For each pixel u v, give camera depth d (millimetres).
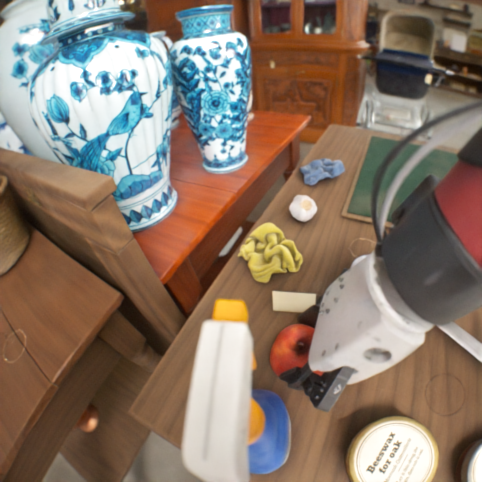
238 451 86
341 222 517
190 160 672
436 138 112
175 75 443
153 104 349
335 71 1965
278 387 288
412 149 746
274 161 822
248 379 120
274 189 1877
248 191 707
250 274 421
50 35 209
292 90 2184
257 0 1761
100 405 579
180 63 420
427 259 138
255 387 286
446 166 676
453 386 274
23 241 398
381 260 197
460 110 94
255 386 287
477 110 97
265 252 421
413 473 177
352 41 1830
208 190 564
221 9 393
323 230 500
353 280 224
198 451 80
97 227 253
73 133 274
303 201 495
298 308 368
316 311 296
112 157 336
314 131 2370
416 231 149
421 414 253
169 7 1885
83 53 235
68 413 273
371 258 191
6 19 251
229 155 595
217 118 510
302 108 2243
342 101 2109
